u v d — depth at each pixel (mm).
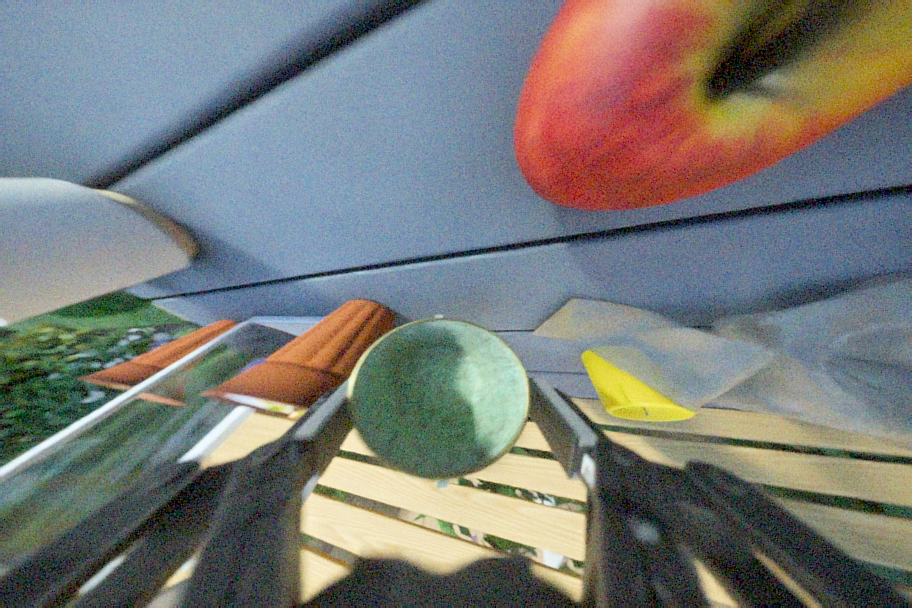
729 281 111
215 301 228
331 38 68
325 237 131
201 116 90
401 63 67
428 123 78
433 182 95
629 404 136
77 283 108
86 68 82
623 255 109
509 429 82
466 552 242
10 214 92
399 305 178
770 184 77
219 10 65
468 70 66
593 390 259
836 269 97
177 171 111
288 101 80
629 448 54
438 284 149
